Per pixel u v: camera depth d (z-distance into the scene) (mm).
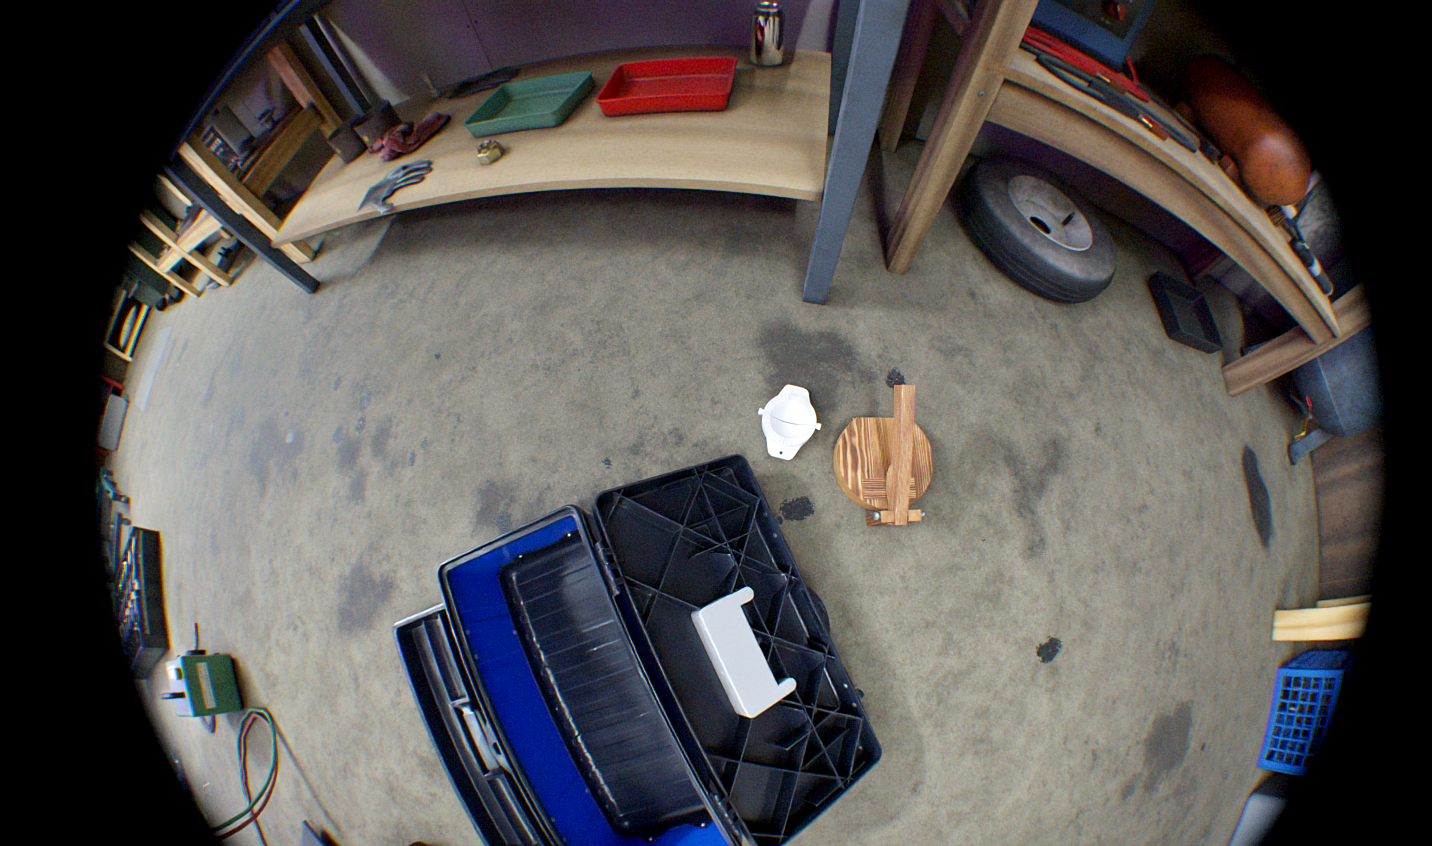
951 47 536
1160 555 536
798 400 599
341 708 474
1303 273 238
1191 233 660
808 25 572
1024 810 431
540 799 345
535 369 642
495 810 444
